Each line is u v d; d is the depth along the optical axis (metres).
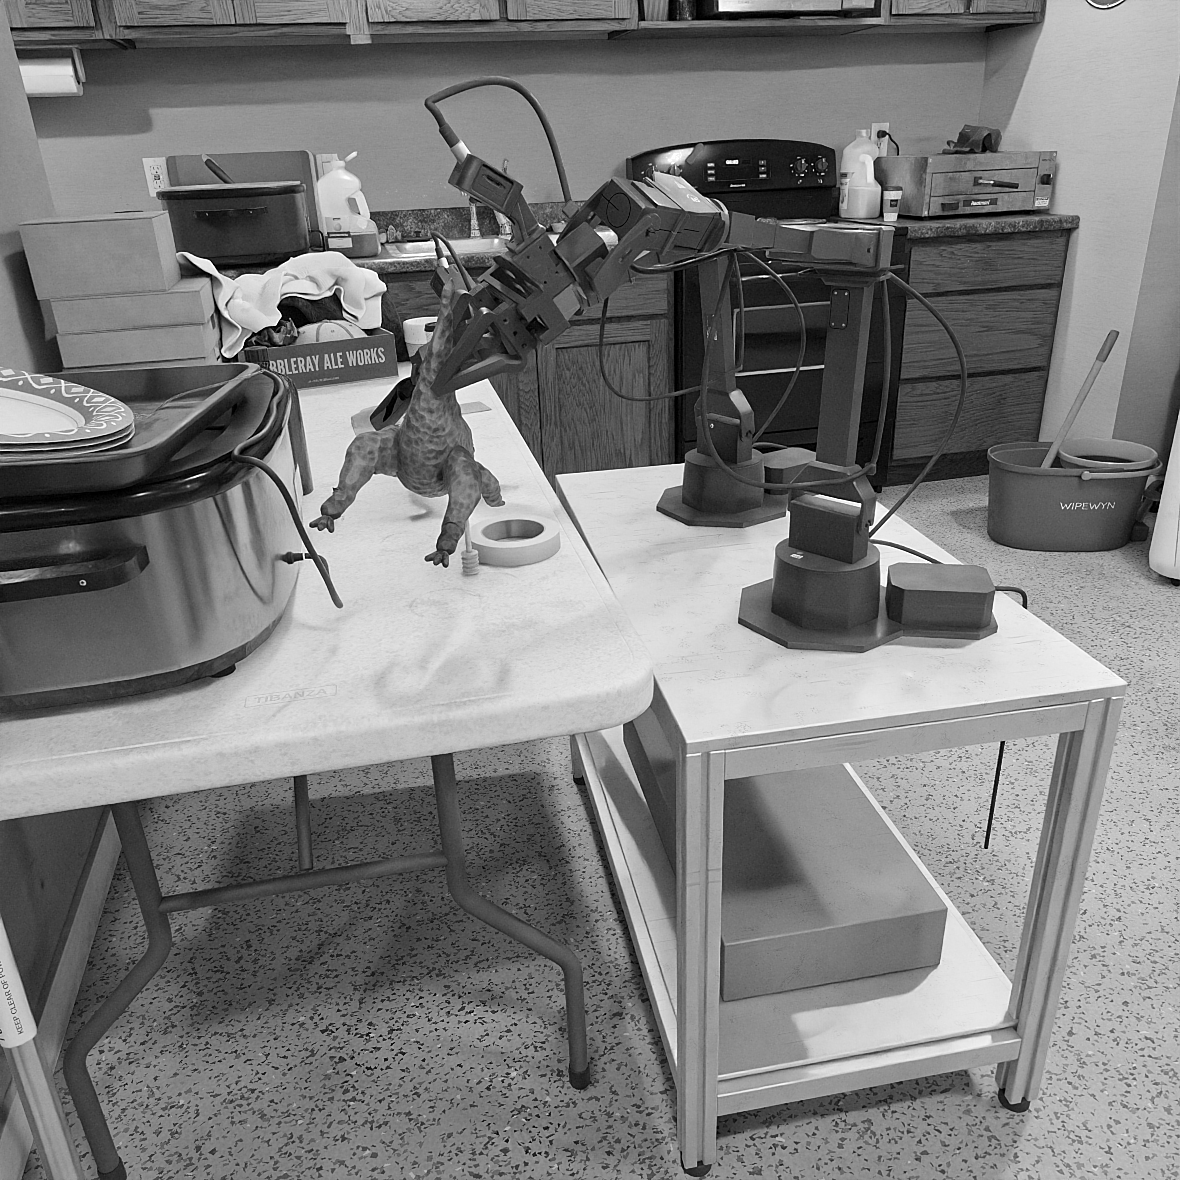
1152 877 1.697
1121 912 1.625
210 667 0.902
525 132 3.361
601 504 1.611
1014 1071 1.269
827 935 1.281
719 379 1.485
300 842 1.152
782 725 0.983
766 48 3.437
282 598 0.983
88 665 0.846
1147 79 2.937
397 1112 1.337
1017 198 3.346
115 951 1.632
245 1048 1.443
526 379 3.062
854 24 3.160
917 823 1.854
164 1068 1.417
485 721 0.874
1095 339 3.283
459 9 2.878
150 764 0.822
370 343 2.121
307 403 1.976
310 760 0.852
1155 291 3.089
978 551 3.043
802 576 1.140
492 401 1.936
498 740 0.885
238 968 1.587
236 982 1.560
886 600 1.203
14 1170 1.250
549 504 1.362
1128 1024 1.422
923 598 1.138
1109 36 3.055
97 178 3.119
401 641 0.993
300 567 1.183
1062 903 1.161
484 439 1.678
